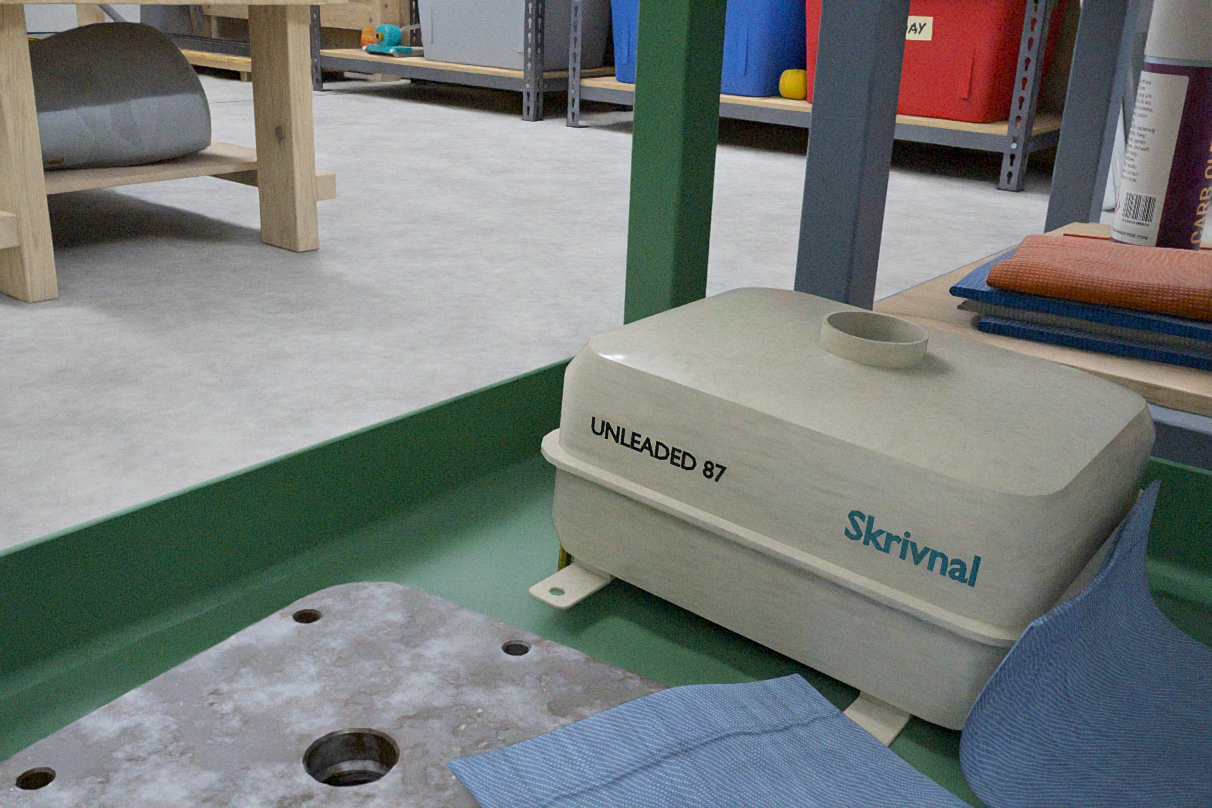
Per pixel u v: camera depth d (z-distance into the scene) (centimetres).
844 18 66.2
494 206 210.2
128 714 37.3
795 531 42.9
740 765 36.5
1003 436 41.6
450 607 44.3
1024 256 78.6
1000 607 39.2
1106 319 68.3
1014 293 71.4
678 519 45.9
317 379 121.3
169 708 37.7
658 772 34.8
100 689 43.1
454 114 331.8
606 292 158.0
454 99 367.1
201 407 112.6
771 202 224.6
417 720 37.6
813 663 44.1
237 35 471.4
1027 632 36.0
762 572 44.2
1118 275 74.1
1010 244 197.3
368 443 54.2
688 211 64.4
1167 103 87.4
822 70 67.8
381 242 180.3
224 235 180.5
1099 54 100.5
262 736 36.6
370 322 140.8
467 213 203.4
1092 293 68.8
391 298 151.0
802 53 296.2
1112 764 40.9
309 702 38.3
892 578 40.9
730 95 289.6
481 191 223.3
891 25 66.2
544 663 41.0
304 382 120.3
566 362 64.3
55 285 144.2
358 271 163.2
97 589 44.9
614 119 335.7
